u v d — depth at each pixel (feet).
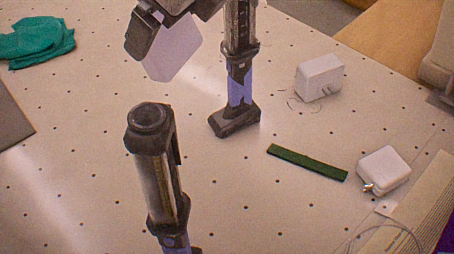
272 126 2.759
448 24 2.469
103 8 3.941
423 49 3.302
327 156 2.531
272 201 2.291
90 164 2.521
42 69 3.258
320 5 8.653
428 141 2.541
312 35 3.523
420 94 2.898
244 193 2.346
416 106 2.807
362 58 3.261
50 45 3.399
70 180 2.412
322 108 2.865
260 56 3.336
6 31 3.680
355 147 2.569
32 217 2.165
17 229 2.082
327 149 2.576
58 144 2.645
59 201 2.279
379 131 2.658
